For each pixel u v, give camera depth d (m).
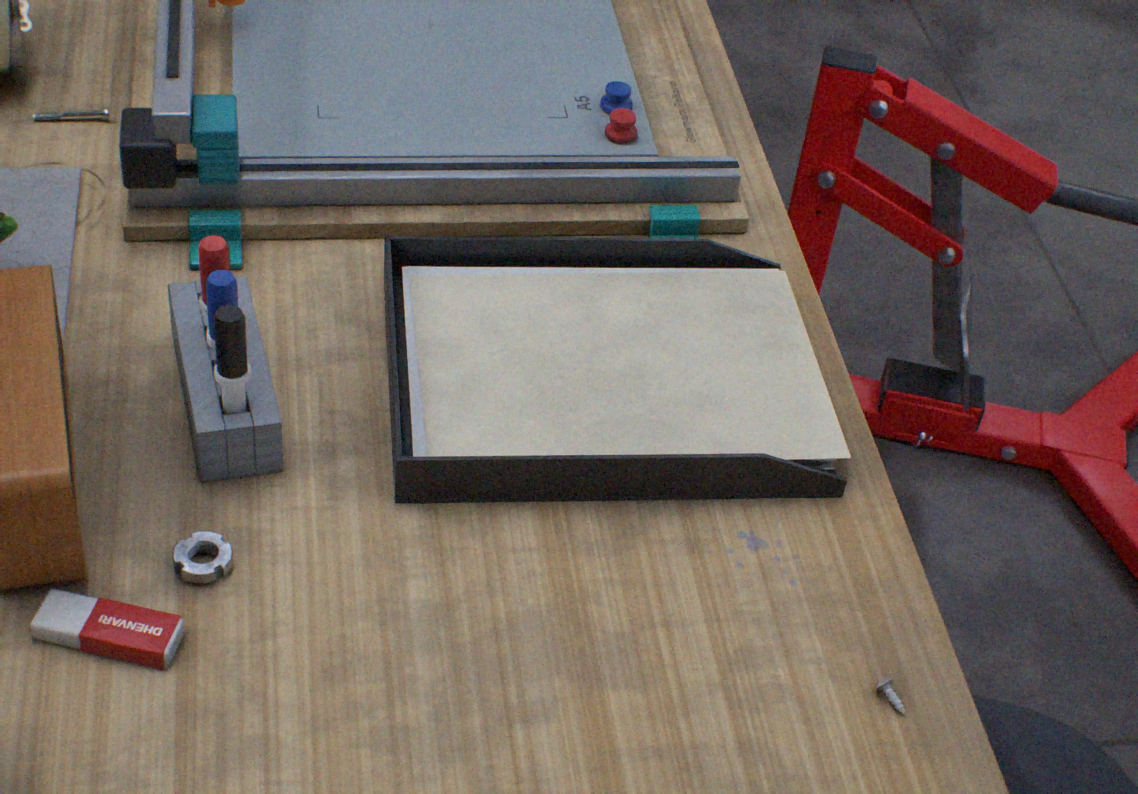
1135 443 2.032
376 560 0.800
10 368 0.766
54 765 0.703
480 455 0.834
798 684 0.770
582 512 0.834
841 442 0.864
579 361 0.890
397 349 0.903
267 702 0.736
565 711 0.747
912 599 0.814
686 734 0.744
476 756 0.726
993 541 1.893
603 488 0.835
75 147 1.010
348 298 0.934
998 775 0.744
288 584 0.784
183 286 0.876
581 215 0.988
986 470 1.974
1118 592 1.855
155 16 1.099
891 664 0.784
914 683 0.777
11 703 0.723
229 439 0.810
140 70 1.053
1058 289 2.235
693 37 1.165
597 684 0.760
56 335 0.785
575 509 0.835
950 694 0.774
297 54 1.070
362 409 0.872
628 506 0.840
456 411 0.855
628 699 0.755
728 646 0.782
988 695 1.735
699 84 1.101
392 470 0.843
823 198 1.805
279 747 0.720
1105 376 2.116
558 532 0.823
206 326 0.856
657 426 0.860
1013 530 1.908
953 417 1.948
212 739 0.720
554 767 0.726
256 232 0.958
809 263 1.865
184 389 0.852
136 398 0.863
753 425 0.867
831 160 1.772
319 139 1.007
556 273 0.942
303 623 0.769
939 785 0.737
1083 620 1.820
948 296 1.859
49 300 0.801
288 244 0.963
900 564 0.829
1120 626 1.819
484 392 0.867
